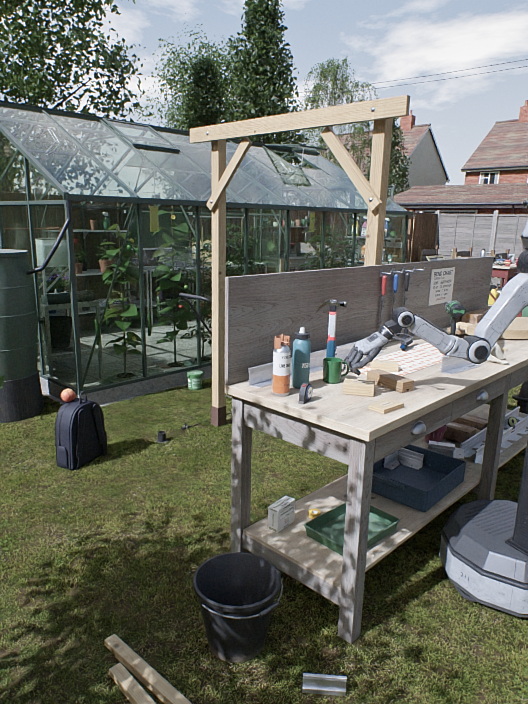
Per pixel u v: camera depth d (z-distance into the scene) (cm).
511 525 234.5
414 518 248.5
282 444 378.5
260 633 190.6
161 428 404.3
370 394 210.9
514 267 897.2
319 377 235.9
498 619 215.6
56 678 183.9
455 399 220.9
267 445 377.6
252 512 289.8
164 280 517.9
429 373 245.8
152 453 361.0
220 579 208.2
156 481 321.9
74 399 342.0
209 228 932.5
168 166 709.6
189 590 228.6
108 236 799.8
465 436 331.1
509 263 890.6
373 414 191.7
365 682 184.8
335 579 205.0
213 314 391.7
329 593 206.3
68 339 521.5
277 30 1334.1
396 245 765.8
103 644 198.9
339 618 203.1
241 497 232.5
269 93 1350.3
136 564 244.6
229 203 505.8
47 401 458.2
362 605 202.0
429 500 254.3
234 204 510.4
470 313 367.1
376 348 205.5
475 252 1429.6
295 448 373.6
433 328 208.3
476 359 212.7
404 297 306.5
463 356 213.2
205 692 179.1
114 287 822.1
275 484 321.0
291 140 1361.0
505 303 210.7
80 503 295.5
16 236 705.4
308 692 180.0
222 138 347.3
